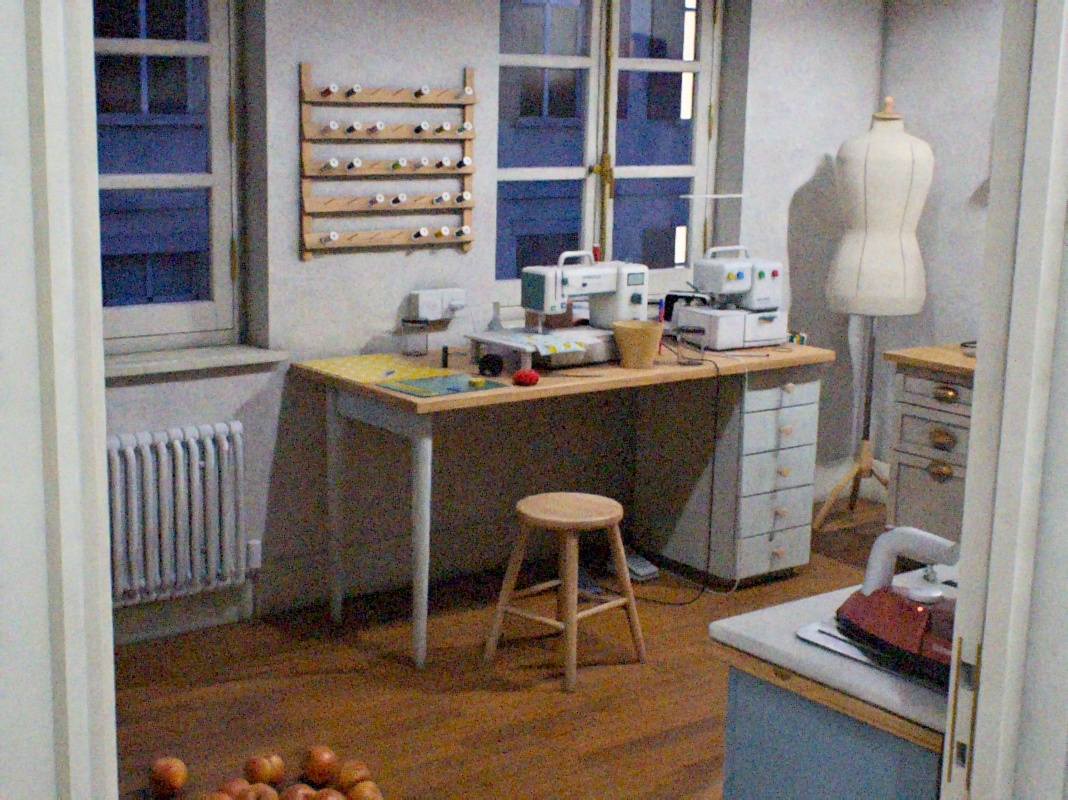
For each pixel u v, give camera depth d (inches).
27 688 31.06
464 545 202.02
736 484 195.26
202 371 176.02
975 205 224.50
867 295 218.44
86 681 31.80
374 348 189.35
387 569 195.30
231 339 183.66
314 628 181.67
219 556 181.40
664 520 206.63
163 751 147.58
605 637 180.96
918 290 219.70
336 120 180.84
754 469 195.63
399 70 184.77
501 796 139.90
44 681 31.28
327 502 189.08
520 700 161.84
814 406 200.39
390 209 185.79
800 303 233.51
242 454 175.35
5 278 29.38
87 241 32.67
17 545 30.42
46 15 28.85
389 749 149.20
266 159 176.58
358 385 169.94
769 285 200.45
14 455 30.08
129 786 140.14
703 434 198.98
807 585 201.78
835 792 74.76
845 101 231.88
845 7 228.45
